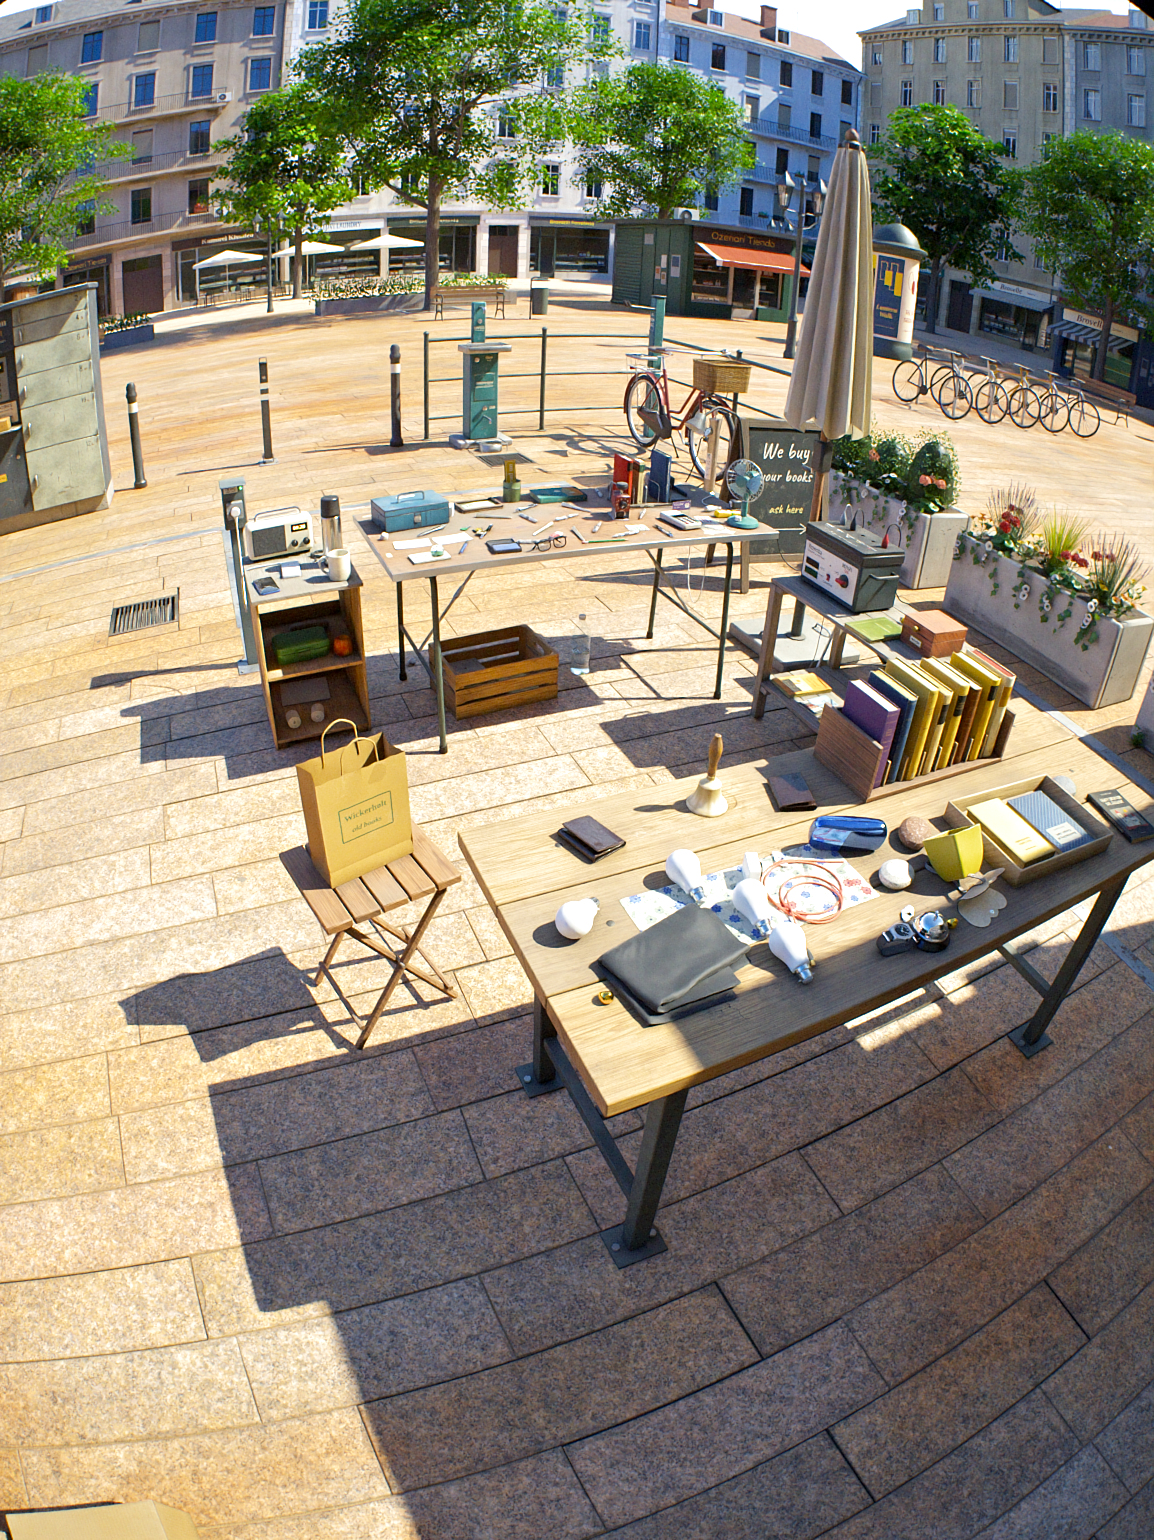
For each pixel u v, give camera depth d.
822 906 1.470
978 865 1.493
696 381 5.909
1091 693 3.725
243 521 3.311
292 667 3.056
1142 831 1.654
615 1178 1.651
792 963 1.325
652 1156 1.408
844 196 2.726
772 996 1.301
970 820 1.614
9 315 4.597
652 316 6.924
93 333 5.183
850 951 1.382
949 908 1.469
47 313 4.743
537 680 3.452
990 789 1.707
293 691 3.421
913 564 4.739
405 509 2.979
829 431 3.302
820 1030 1.277
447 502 3.045
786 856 1.579
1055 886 1.519
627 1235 1.640
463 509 3.188
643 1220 1.572
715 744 1.613
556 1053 1.886
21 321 4.671
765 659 3.321
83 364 5.117
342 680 3.525
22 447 5.235
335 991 2.144
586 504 3.336
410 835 1.987
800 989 1.313
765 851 1.591
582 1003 1.284
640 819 1.658
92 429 5.440
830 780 1.789
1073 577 3.750
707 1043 1.225
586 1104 1.775
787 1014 1.271
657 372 7.221
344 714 3.305
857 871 1.550
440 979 2.201
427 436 7.272
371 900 1.878
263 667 2.954
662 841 1.606
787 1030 1.245
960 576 4.408
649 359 7.016
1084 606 3.643
